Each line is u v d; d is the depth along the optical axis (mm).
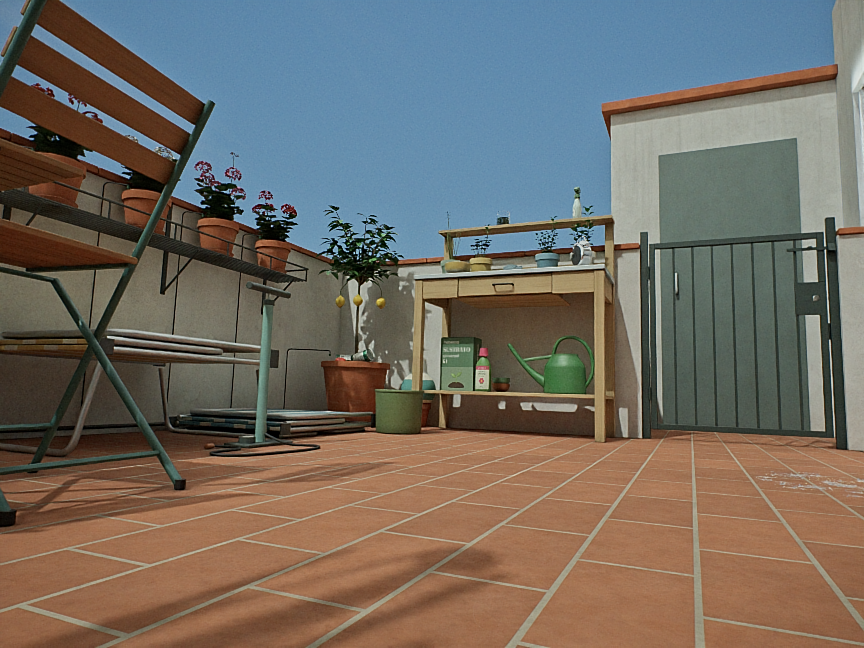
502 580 640
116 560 668
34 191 1975
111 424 2333
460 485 1295
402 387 3446
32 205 1997
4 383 1988
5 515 805
